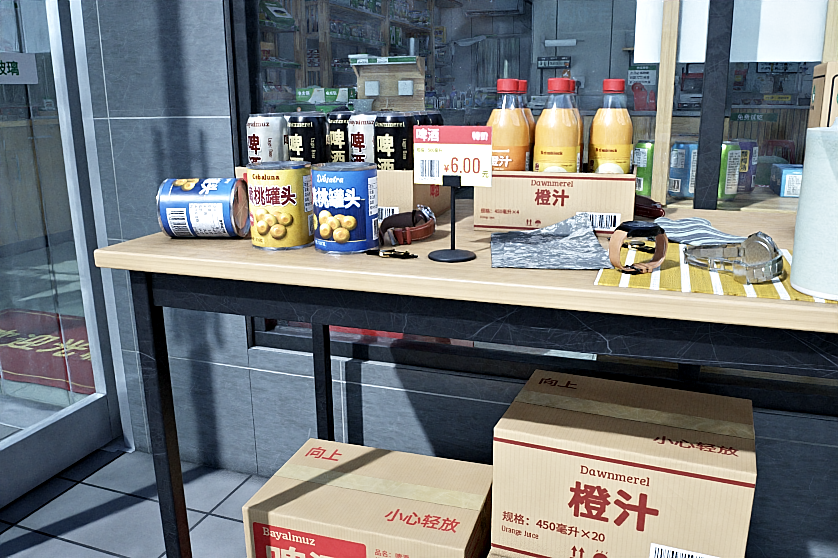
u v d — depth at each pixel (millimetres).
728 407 1069
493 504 1048
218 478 1746
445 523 1136
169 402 1009
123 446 1905
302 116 1053
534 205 989
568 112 967
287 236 901
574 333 763
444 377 1502
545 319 771
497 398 1471
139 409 1839
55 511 1597
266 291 888
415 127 835
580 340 763
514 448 1010
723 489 898
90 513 1591
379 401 1573
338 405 1615
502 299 742
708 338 715
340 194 856
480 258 848
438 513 1164
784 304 649
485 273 776
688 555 940
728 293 680
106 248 931
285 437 1692
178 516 1047
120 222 1704
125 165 1655
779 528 1333
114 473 1768
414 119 1028
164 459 1015
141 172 1644
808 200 655
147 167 1634
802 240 667
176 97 1559
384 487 1244
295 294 875
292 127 1058
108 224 1718
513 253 854
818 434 1265
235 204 966
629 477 948
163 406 997
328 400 1516
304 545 1164
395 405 1562
